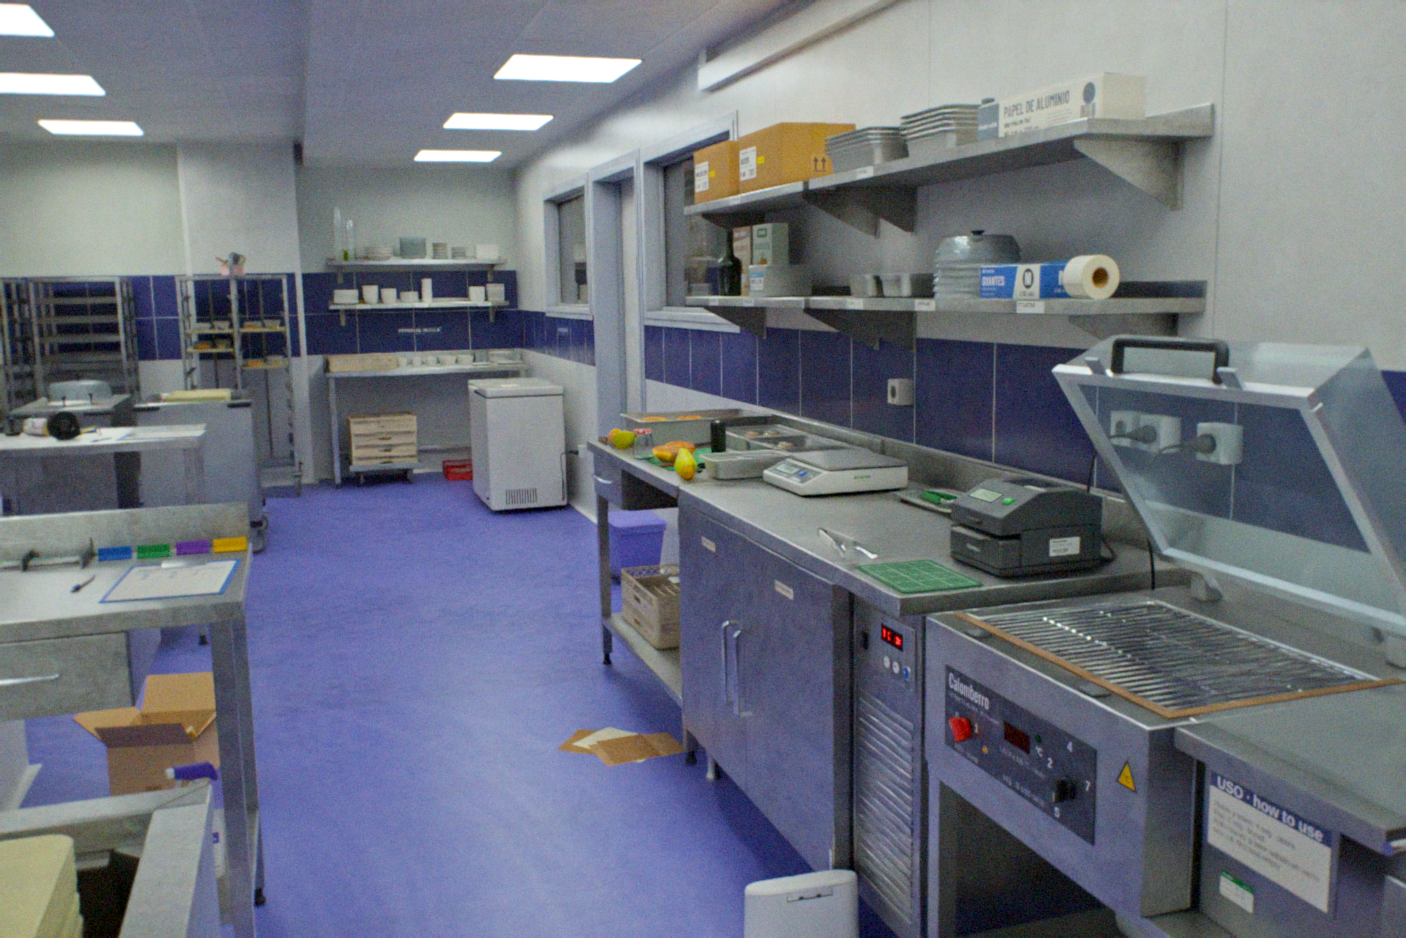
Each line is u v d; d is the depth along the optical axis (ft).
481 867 10.503
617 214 24.675
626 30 15.926
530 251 31.485
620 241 24.768
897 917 8.318
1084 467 9.644
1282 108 7.504
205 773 8.569
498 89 20.414
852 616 8.706
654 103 20.161
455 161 31.614
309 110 22.361
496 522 26.111
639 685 15.233
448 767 12.723
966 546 8.421
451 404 33.613
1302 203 7.402
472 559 22.557
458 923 9.580
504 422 26.657
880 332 12.041
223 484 22.865
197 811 4.659
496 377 33.899
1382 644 7.050
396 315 32.842
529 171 30.924
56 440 16.919
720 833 11.071
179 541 9.492
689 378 19.293
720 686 11.156
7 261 29.816
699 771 12.496
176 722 12.975
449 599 19.659
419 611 18.955
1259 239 7.749
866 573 8.258
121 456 22.888
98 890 4.765
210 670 16.166
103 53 19.290
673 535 20.700
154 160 30.523
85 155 30.034
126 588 8.184
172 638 17.712
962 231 11.170
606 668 15.939
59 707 7.636
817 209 14.206
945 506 10.684
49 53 19.211
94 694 7.690
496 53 17.310
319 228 31.943
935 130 9.944
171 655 16.874
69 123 26.812
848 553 8.904
